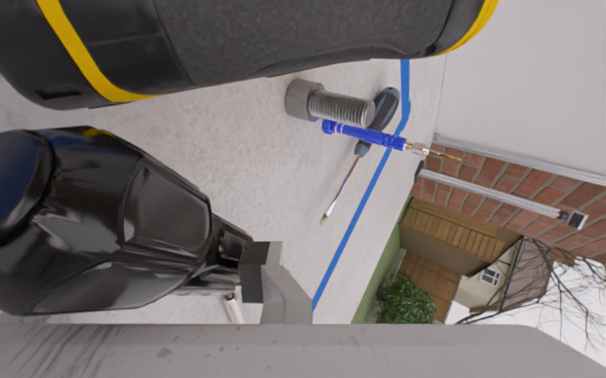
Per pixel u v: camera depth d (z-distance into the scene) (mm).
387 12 74
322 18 69
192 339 55
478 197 1355
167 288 67
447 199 1549
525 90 637
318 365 50
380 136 238
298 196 273
